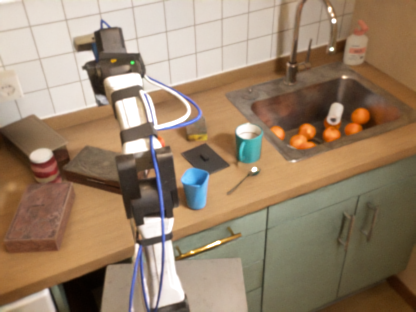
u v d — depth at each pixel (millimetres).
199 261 1189
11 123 1498
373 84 1747
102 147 1527
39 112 1557
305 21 1796
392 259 1942
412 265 2004
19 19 1374
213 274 1158
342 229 1664
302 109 1812
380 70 1827
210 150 1486
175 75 1690
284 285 1718
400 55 1723
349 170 1417
